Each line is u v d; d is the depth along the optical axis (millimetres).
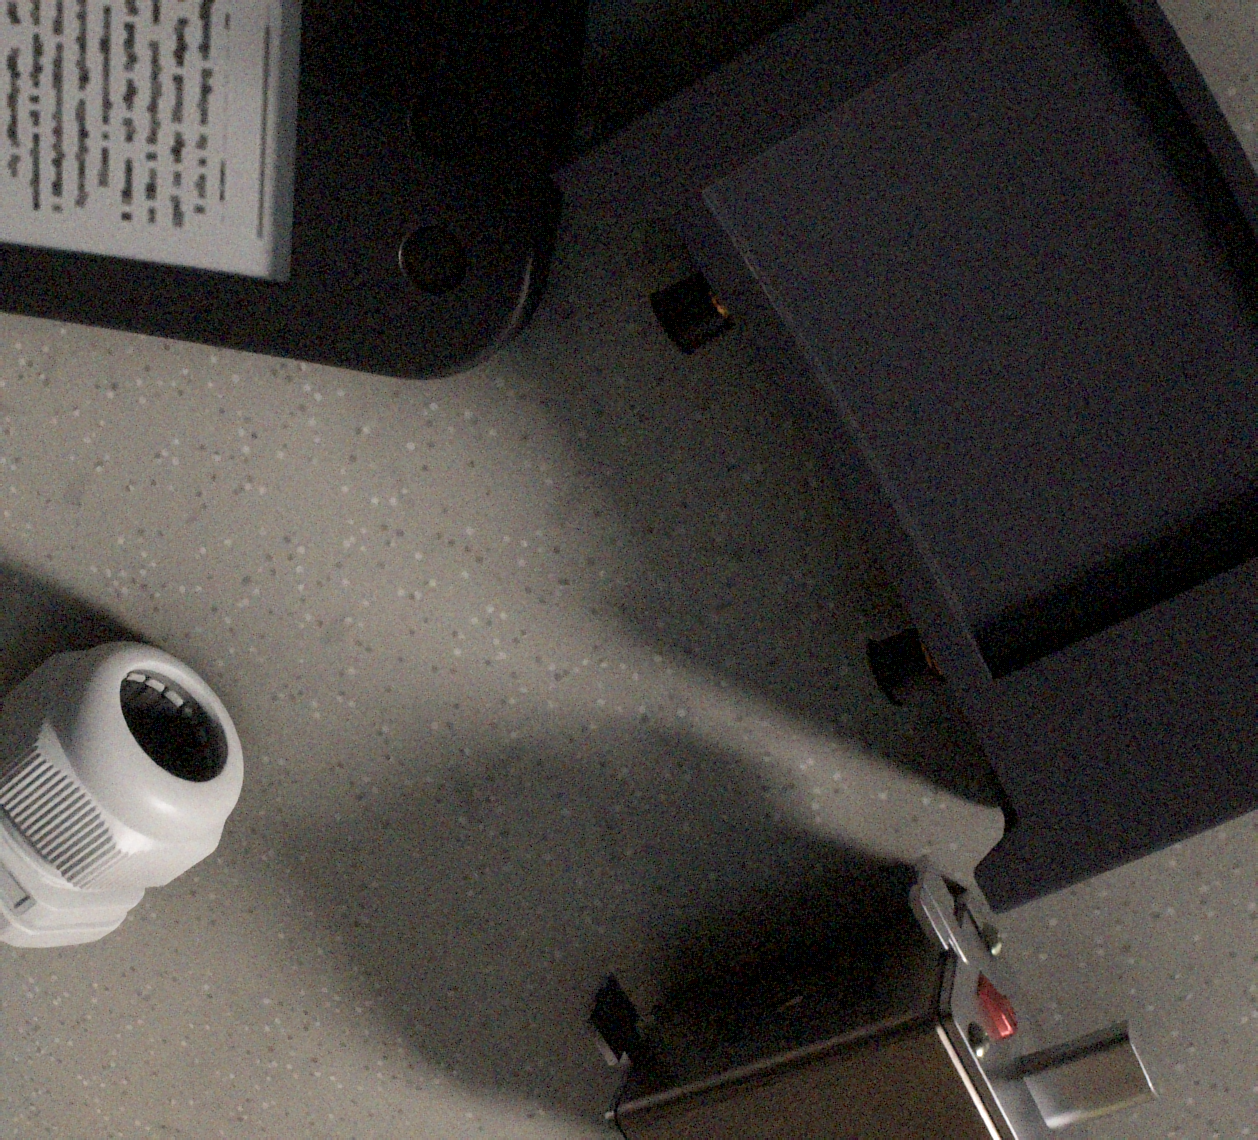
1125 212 142
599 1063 240
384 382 211
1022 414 155
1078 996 200
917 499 164
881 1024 184
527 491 208
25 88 207
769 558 197
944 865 202
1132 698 158
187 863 235
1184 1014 193
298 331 203
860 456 162
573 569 210
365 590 225
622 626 210
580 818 225
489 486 211
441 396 209
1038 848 170
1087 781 164
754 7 170
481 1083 252
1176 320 144
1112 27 135
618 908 228
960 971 186
